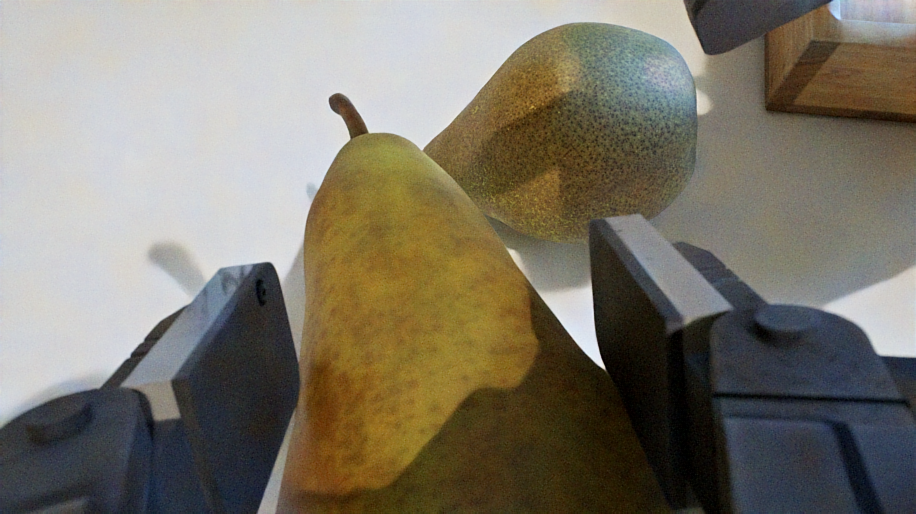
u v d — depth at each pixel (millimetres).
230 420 77
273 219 291
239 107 308
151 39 321
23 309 284
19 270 289
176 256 288
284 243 288
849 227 279
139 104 311
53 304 284
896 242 277
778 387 51
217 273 96
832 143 291
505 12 317
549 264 280
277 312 100
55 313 283
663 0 316
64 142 307
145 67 317
